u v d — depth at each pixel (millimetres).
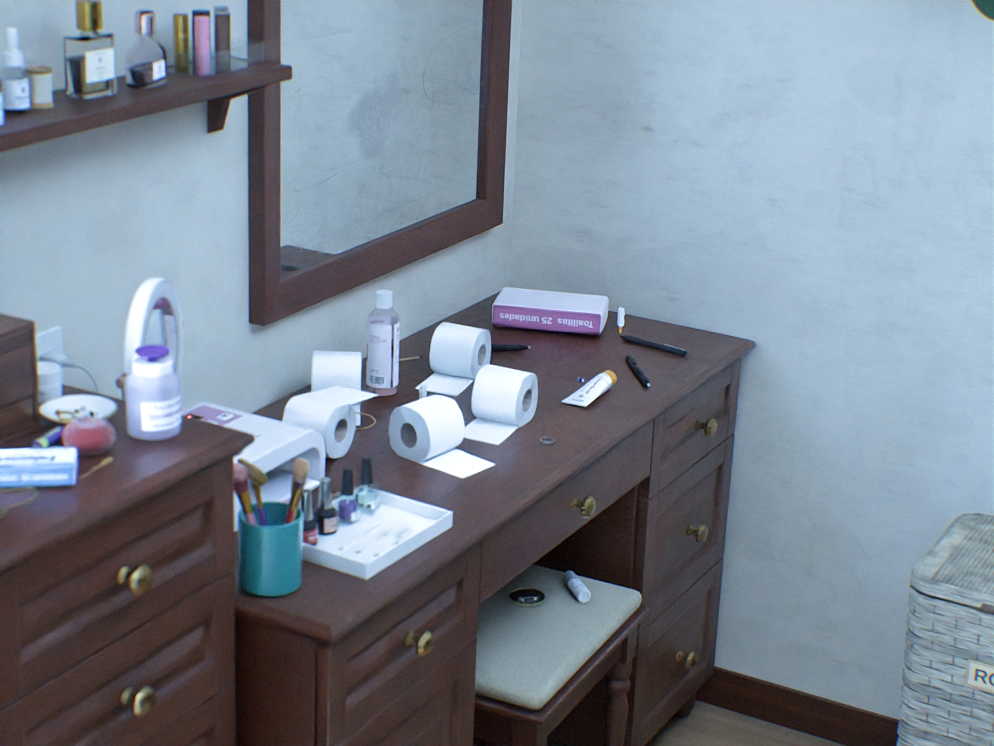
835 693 3472
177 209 2631
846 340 3265
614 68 3340
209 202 2693
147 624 2080
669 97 3303
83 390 2258
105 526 1979
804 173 3218
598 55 3349
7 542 1850
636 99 3336
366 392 2791
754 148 3250
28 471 1966
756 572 3483
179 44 2476
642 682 3204
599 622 2932
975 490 3224
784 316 3311
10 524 1890
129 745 2096
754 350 3358
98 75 2314
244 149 2742
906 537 3313
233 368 2828
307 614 2249
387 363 2937
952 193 3099
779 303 3309
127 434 2131
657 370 3131
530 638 2872
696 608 3390
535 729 2735
